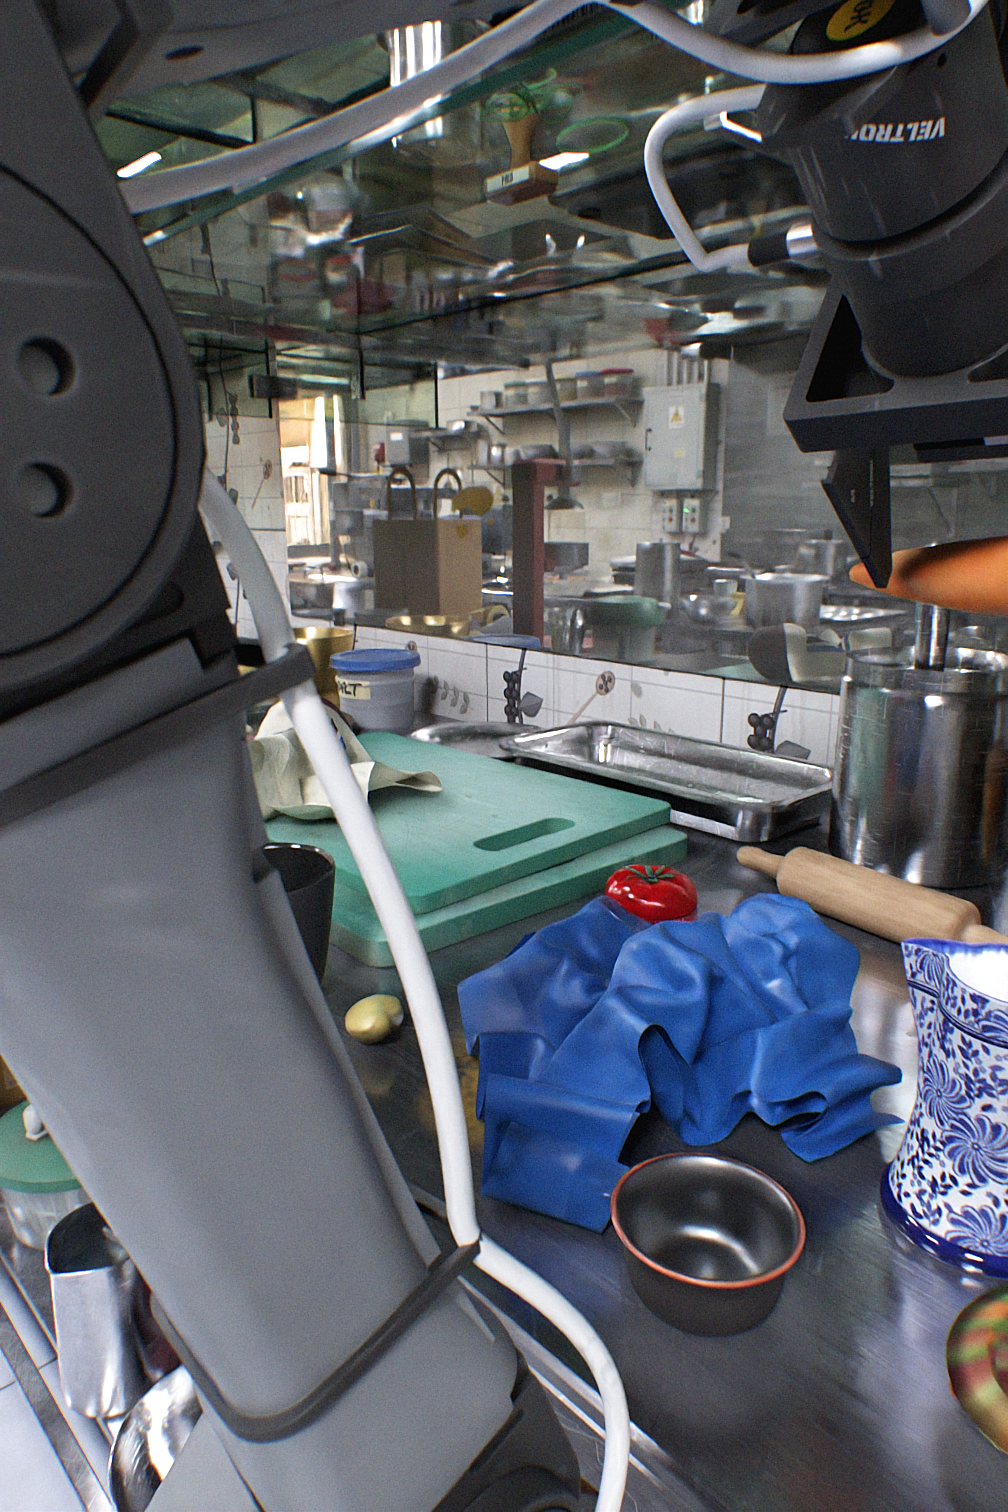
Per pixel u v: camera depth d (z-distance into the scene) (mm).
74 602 117
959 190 271
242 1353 177
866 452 392
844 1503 296
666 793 904
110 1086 150
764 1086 452
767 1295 343
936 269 287
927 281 291
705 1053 498
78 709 131
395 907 166
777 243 329
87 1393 1132
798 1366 343
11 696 128
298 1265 179
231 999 160
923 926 636
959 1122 383
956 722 729
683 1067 454
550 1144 399
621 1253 395
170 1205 160
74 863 136
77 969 141
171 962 151
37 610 114
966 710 726
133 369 117
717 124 588
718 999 500
